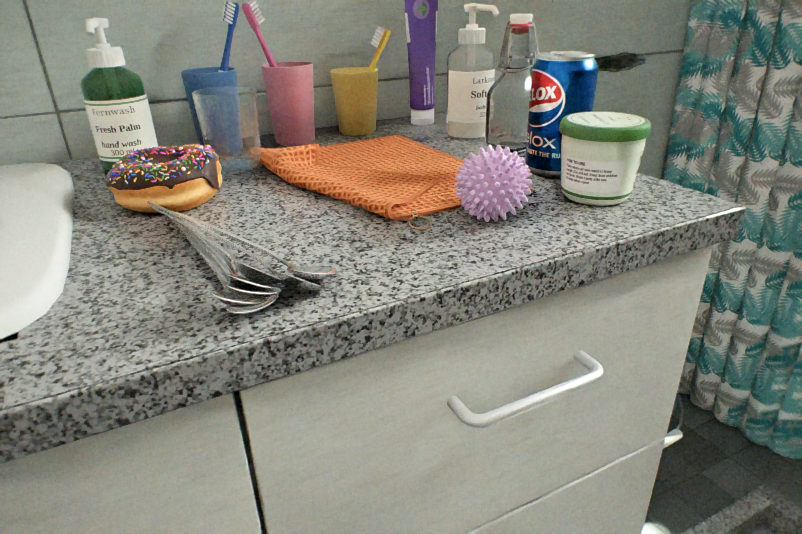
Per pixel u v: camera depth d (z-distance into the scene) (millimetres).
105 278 398
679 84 1122
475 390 438
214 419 339
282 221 490
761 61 960
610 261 434
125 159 522
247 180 602
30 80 653
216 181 527
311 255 424
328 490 407
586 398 513
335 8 777
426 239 445
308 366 342
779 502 1133
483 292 385
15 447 279
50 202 505
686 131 1131
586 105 541
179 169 499
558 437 517
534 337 446
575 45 987
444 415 433
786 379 1067
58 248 415
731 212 483
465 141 731
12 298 342
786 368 1056
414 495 455
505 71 634
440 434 440
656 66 1095
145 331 333
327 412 378
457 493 480
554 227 460
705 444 1309
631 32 1033
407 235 453
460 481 476
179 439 333
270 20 745
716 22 1009
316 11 767
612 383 523
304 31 770
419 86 800
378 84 849
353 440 399
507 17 904
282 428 366
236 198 549
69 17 646
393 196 520
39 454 298
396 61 848
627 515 646
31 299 347
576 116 507
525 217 482
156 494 341
